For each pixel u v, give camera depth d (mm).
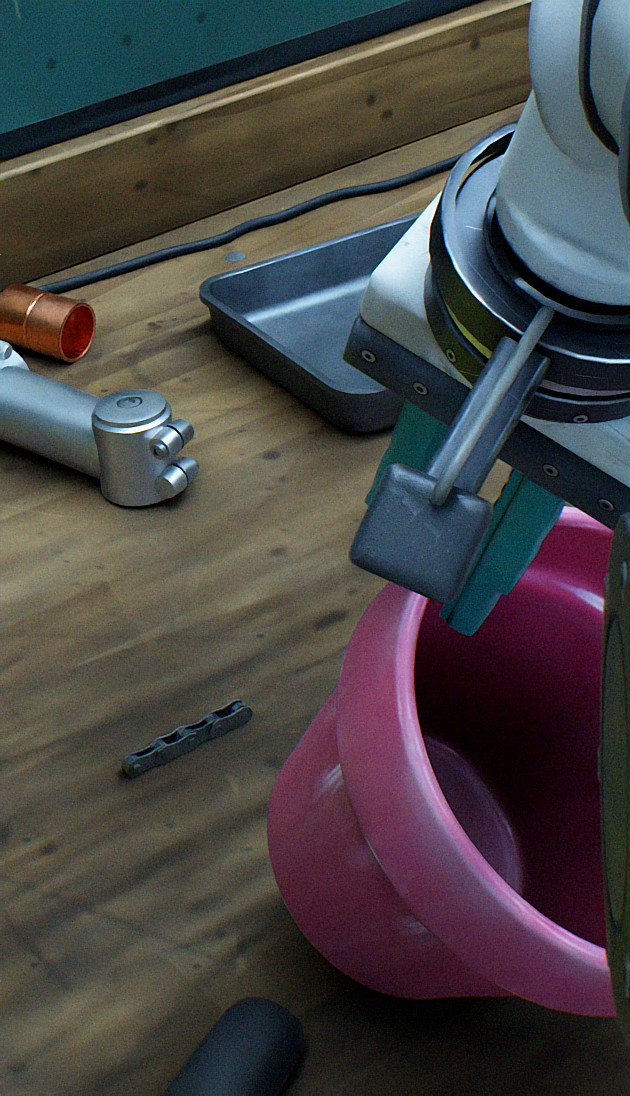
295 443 1003
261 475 981
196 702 838
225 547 932
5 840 777
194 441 1012
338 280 1128
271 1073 651
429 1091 662
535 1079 663
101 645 876
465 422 461
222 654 864
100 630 885
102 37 1147
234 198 1235
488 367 465
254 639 871
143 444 948
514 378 449
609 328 468
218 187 1225
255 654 862
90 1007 703
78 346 1098
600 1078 661
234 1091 642
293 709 829
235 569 916
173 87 1219
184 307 1134
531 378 463
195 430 1021
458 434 460
